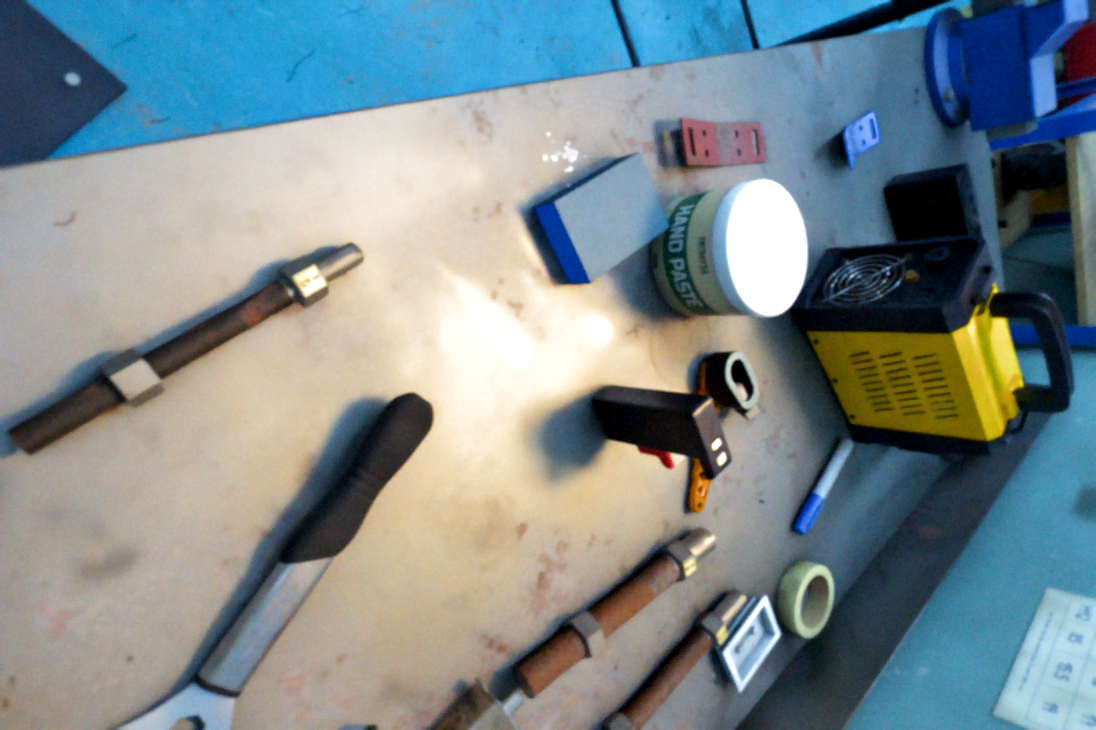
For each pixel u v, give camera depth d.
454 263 0.425
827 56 0.718
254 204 0.346
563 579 0.494
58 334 0.294
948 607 0.760
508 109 0.448
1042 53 0.832
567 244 0.462
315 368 0.369
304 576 0.349
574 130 0.487
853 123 0.756
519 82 1.474
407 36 1.296
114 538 0.310
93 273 0.301
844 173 0.750
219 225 0.335
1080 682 0.622
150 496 0.319
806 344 0.707
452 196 0.422
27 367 0.287
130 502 0.314
